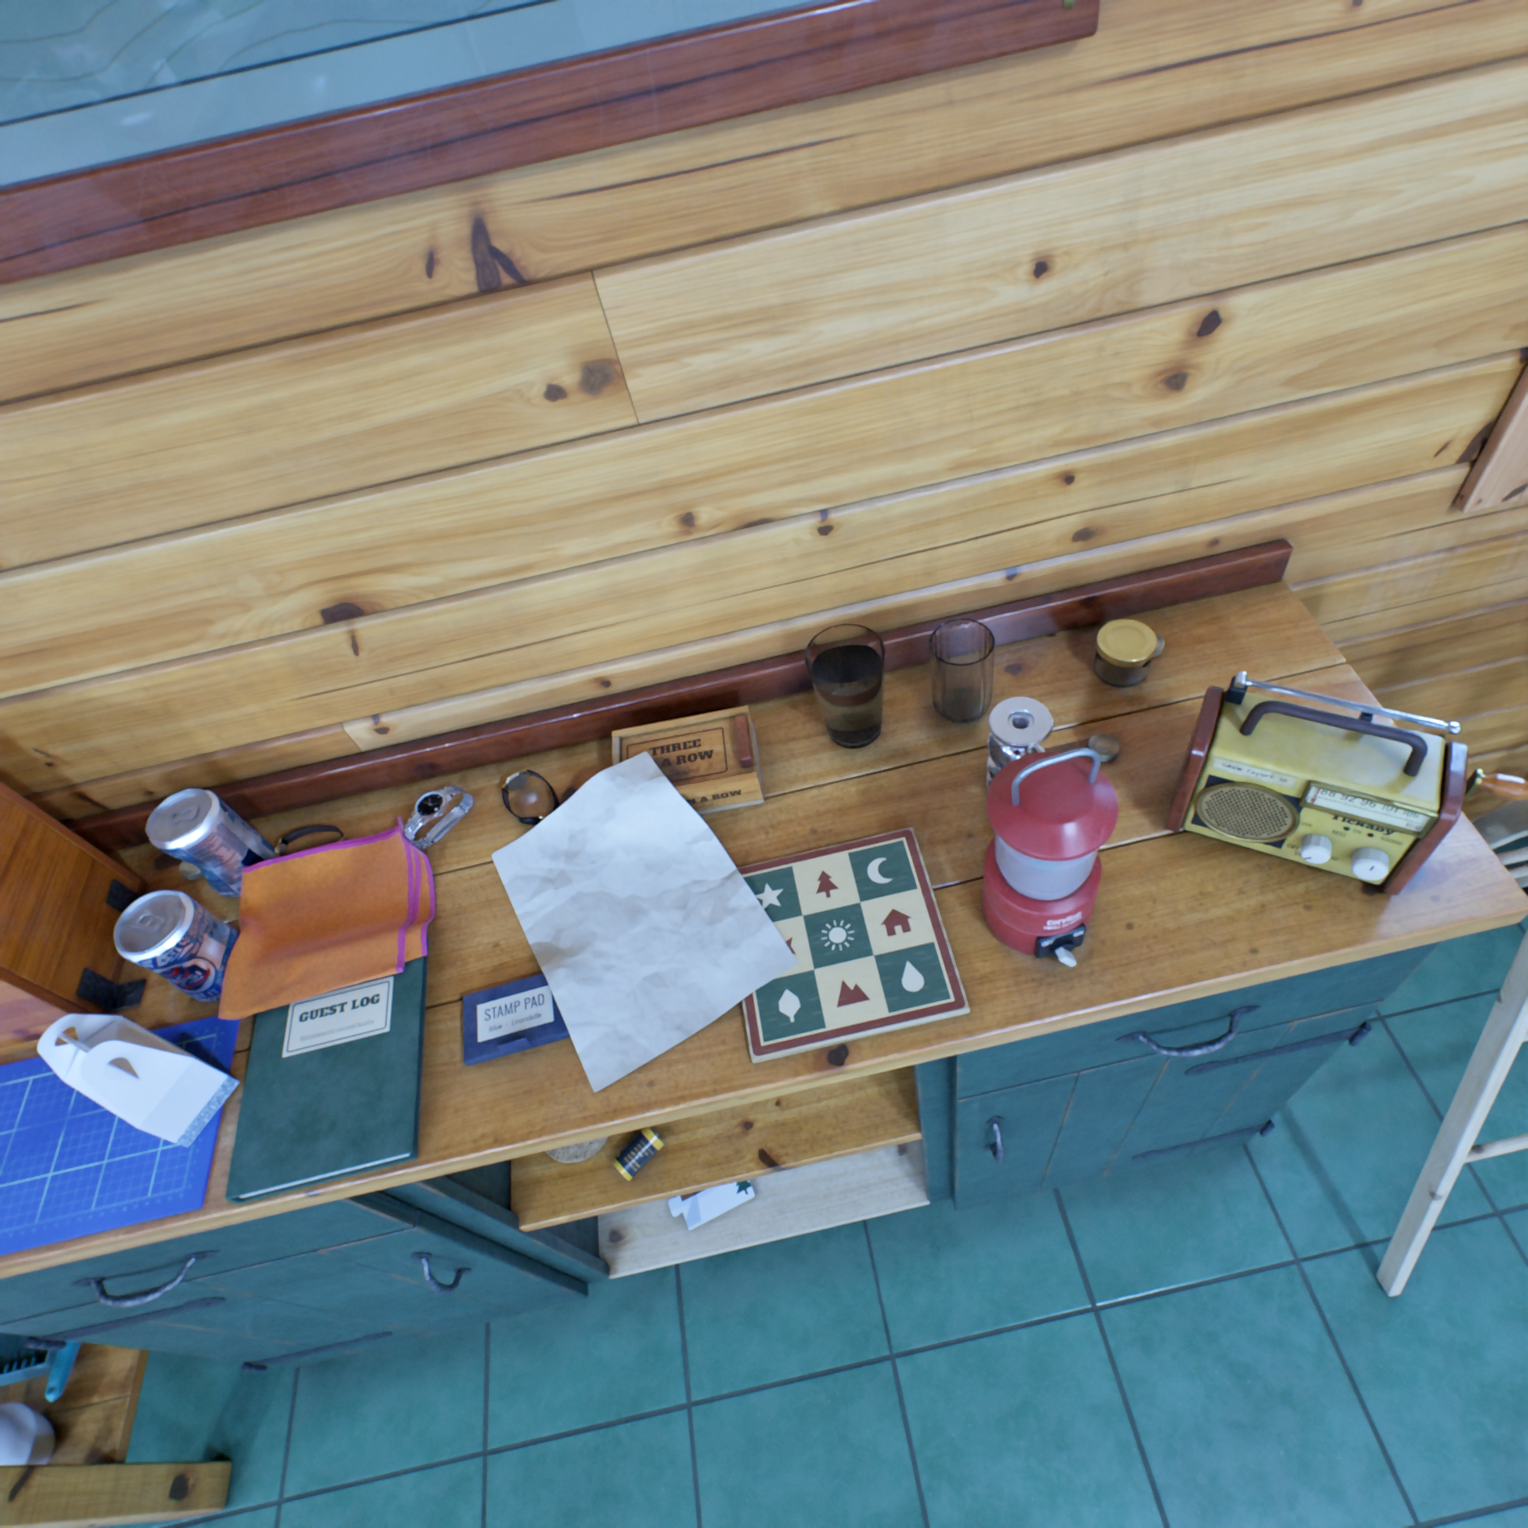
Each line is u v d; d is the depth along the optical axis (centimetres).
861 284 72.1
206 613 84.8
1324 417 90.4
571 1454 136.8
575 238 65.8
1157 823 88.8
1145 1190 146.9
